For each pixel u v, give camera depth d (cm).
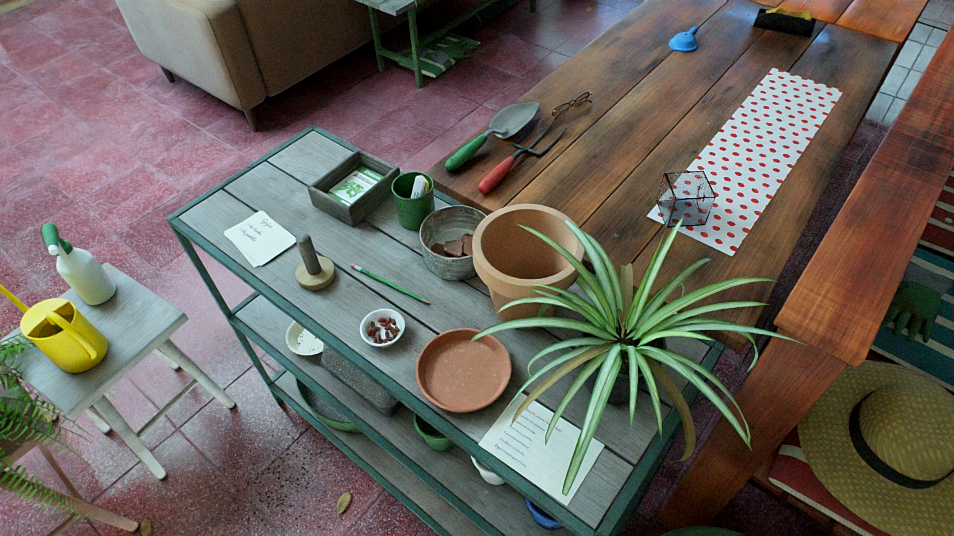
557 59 298.1
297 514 153.9
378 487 158.1
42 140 264.4
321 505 155.3
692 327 74.0
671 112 140.3
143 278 208.8
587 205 120.0
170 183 242.7
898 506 103.9
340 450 165.2
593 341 80.8
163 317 139.8
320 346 134.2
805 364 84.8
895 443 103.5
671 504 138.7
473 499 111.2
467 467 115.3
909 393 107.7
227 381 180.6
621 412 86.4
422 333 96.5
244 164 249.3
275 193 119.9
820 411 116.4
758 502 153.0
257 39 237.1
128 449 166.7
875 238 91.6
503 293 85.2
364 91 283.3
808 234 214.9
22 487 121.7
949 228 149.4
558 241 93.4
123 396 177.9
